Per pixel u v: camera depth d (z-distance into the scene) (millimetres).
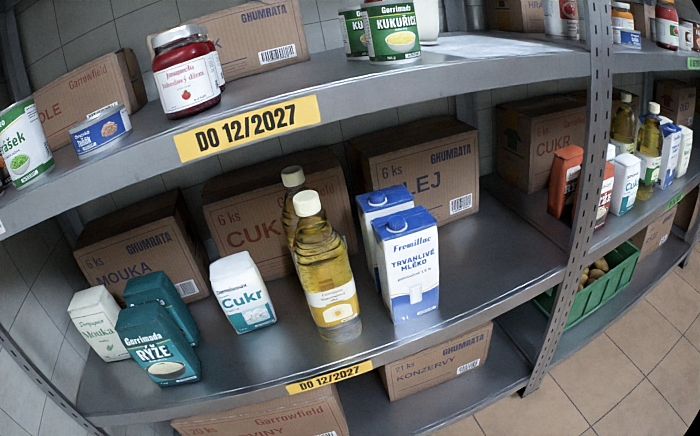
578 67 428
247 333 660
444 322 604
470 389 885
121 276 675
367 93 372
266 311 647
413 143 741
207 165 813
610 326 936
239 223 705
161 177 791
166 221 661
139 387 556
